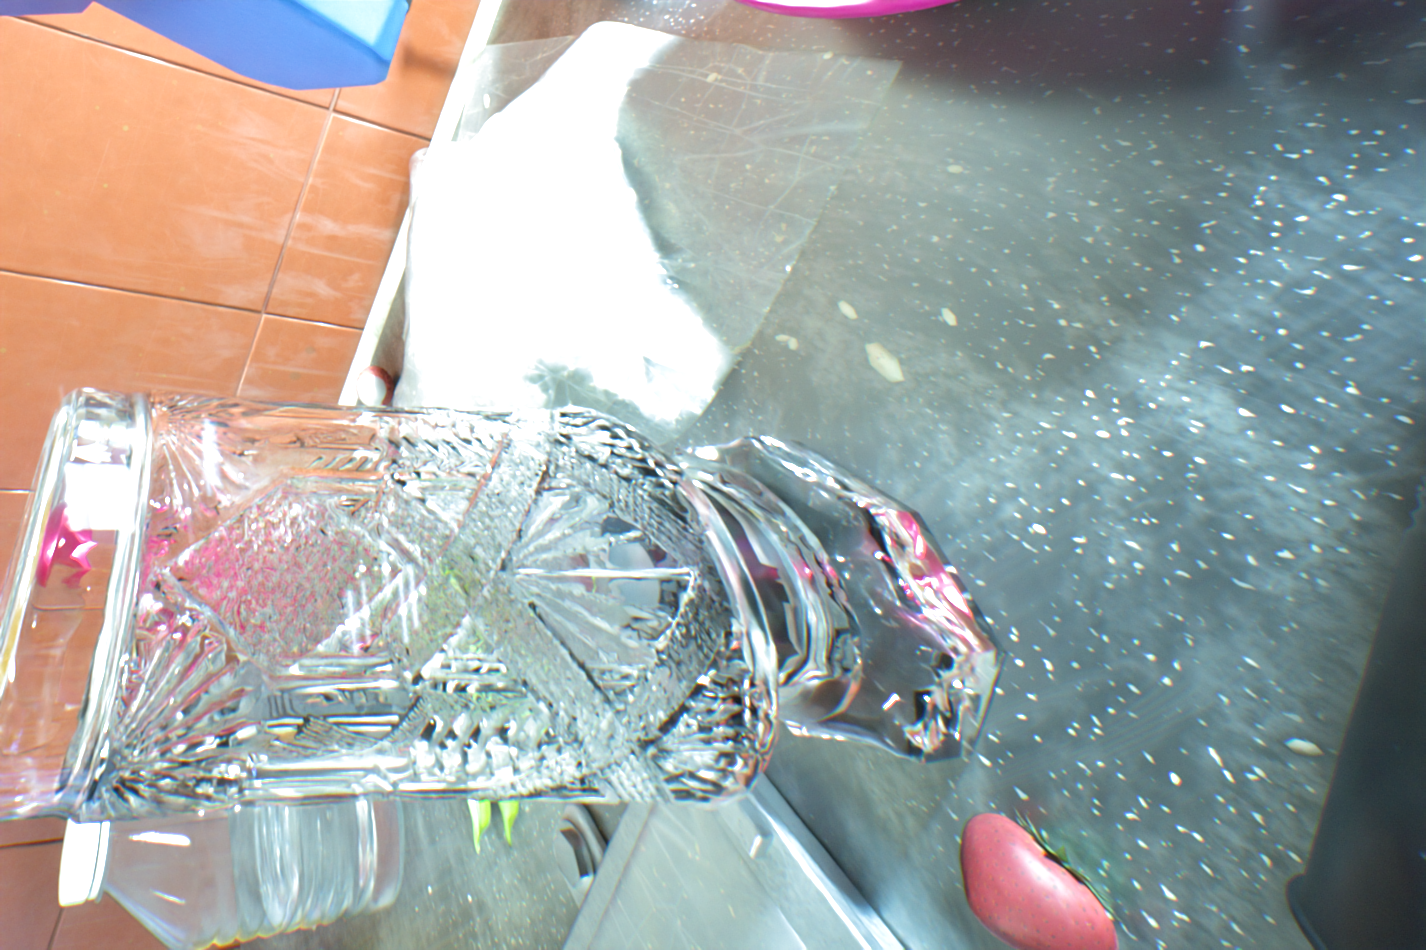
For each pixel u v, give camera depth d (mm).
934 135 207
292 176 481
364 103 486
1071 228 173
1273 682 129
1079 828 145
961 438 182
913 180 209
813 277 229
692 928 194
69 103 422
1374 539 123
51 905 559
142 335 472
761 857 183
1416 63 133
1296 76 146
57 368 457
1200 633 138
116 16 419
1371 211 133
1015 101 191
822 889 170
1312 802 122
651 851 211
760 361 238
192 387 493
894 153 217
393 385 472
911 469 190
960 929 157
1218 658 135
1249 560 135
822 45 249
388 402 469
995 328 181
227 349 496
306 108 473
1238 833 128
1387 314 128
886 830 174
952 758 166
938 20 215
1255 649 132
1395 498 123
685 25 315
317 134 480
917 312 199
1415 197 129
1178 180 158
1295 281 139
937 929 161
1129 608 147
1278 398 137
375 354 520
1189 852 132
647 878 210
